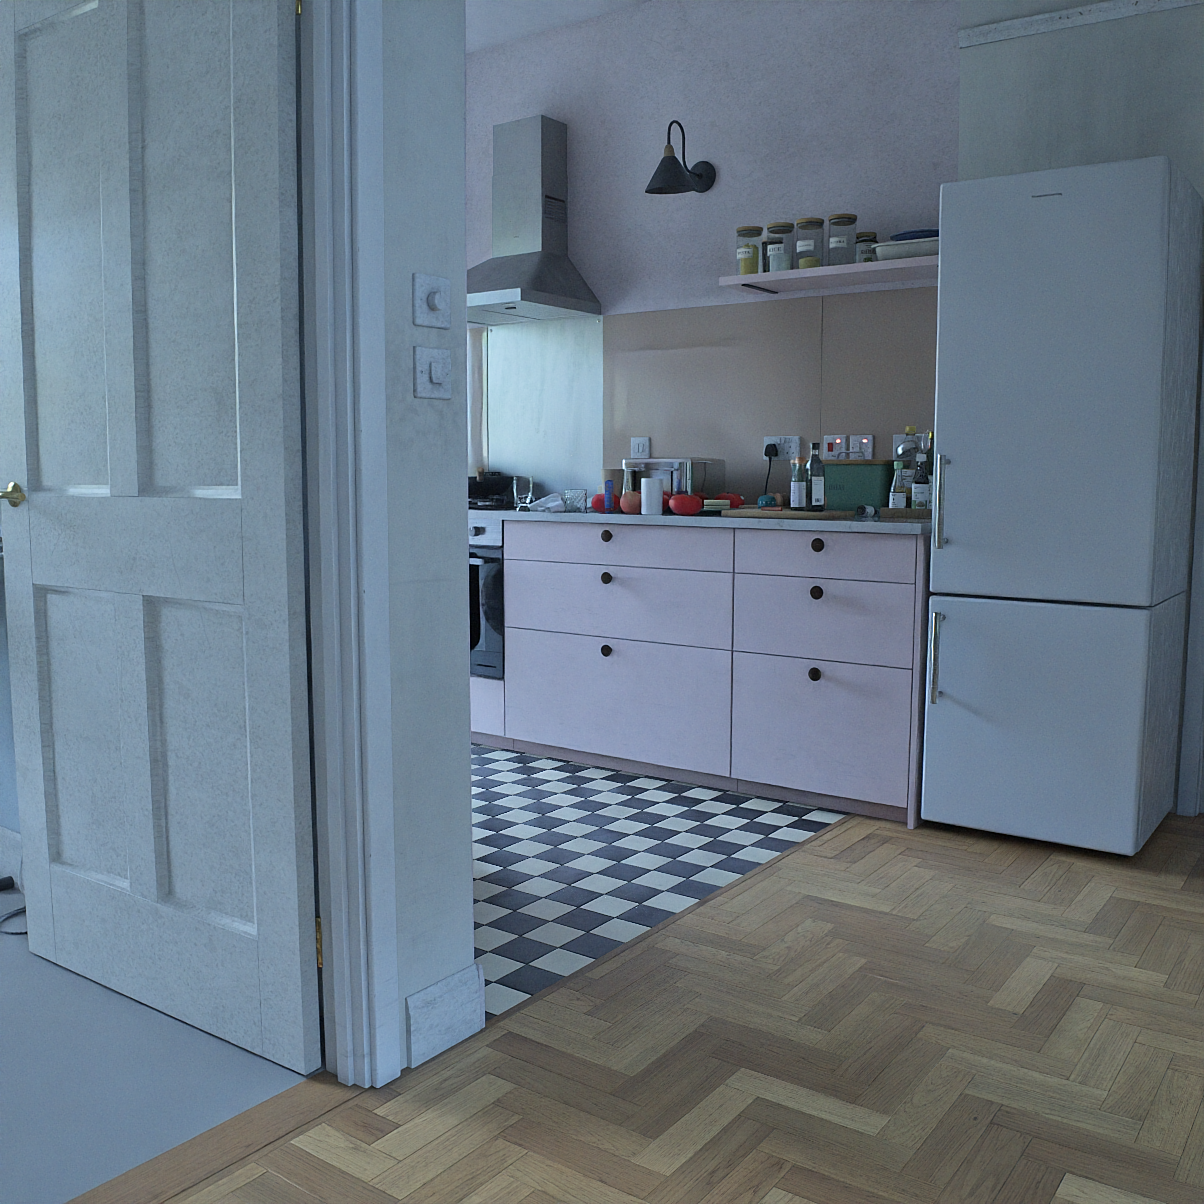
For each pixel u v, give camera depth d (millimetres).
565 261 4636
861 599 3406
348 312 1796
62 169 2143
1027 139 3588
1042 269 3008
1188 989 2295
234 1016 2057
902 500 3638
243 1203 1617
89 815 2284
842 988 2328
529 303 4289
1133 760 2983
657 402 4489
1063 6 3483
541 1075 1988
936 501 3182
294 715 1896
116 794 2221
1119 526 2954
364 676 1858
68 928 2350
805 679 3538
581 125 4588
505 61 4784
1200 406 3359
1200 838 3262
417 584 1961
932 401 3848
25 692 2356
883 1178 1684
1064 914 2708
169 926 2143
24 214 2221
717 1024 2176
